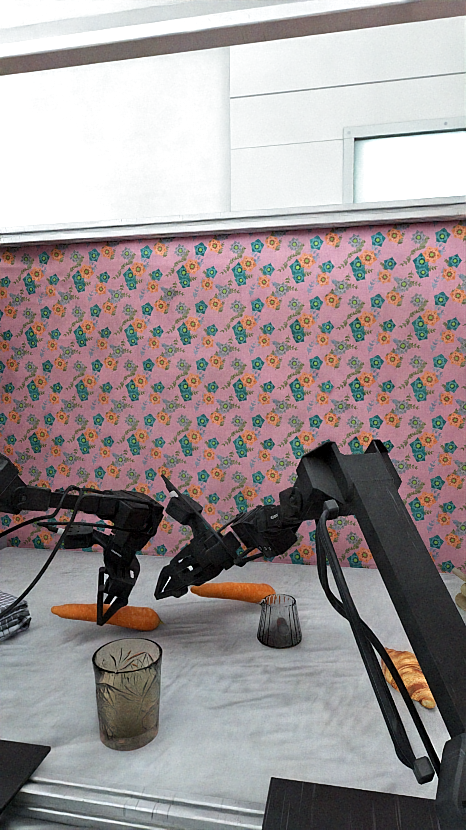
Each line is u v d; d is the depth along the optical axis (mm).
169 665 858
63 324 1389
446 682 384
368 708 743
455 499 1233
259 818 528
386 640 934
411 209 1176
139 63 1421
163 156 1428
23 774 574
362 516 482
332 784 605
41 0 1459
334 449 520
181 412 1345
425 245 1205
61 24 1396
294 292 1269
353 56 1278
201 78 1393
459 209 1149
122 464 1386
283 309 1277
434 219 1184
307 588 1166
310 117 1307
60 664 863
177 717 726
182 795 551
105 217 1471
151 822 539
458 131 1260
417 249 1209
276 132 1325
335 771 625
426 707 739
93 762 643
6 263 1408
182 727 706
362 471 505
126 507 832
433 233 1200
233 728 703
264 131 1330
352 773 622
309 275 1259
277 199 1337
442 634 409
